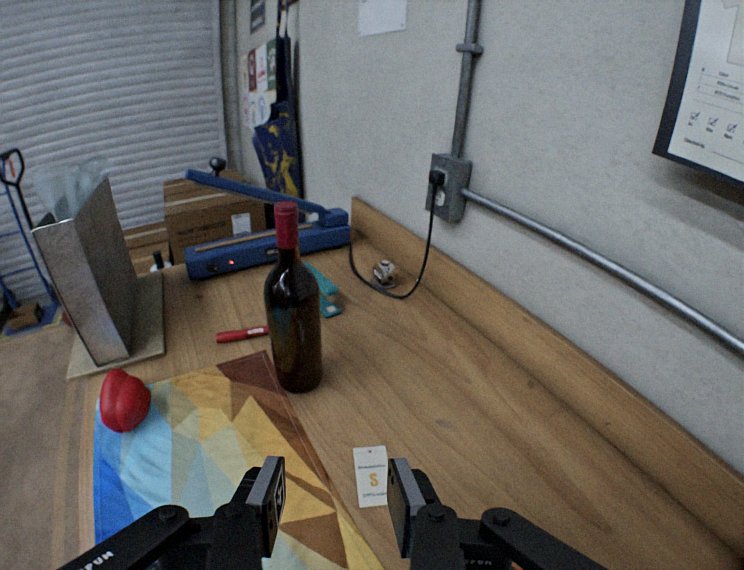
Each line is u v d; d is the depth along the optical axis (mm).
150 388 458
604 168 364
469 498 354
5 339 1498
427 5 533
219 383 487
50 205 1788
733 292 247
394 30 635
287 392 488
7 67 1214
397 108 710
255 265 804
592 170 380
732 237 240
